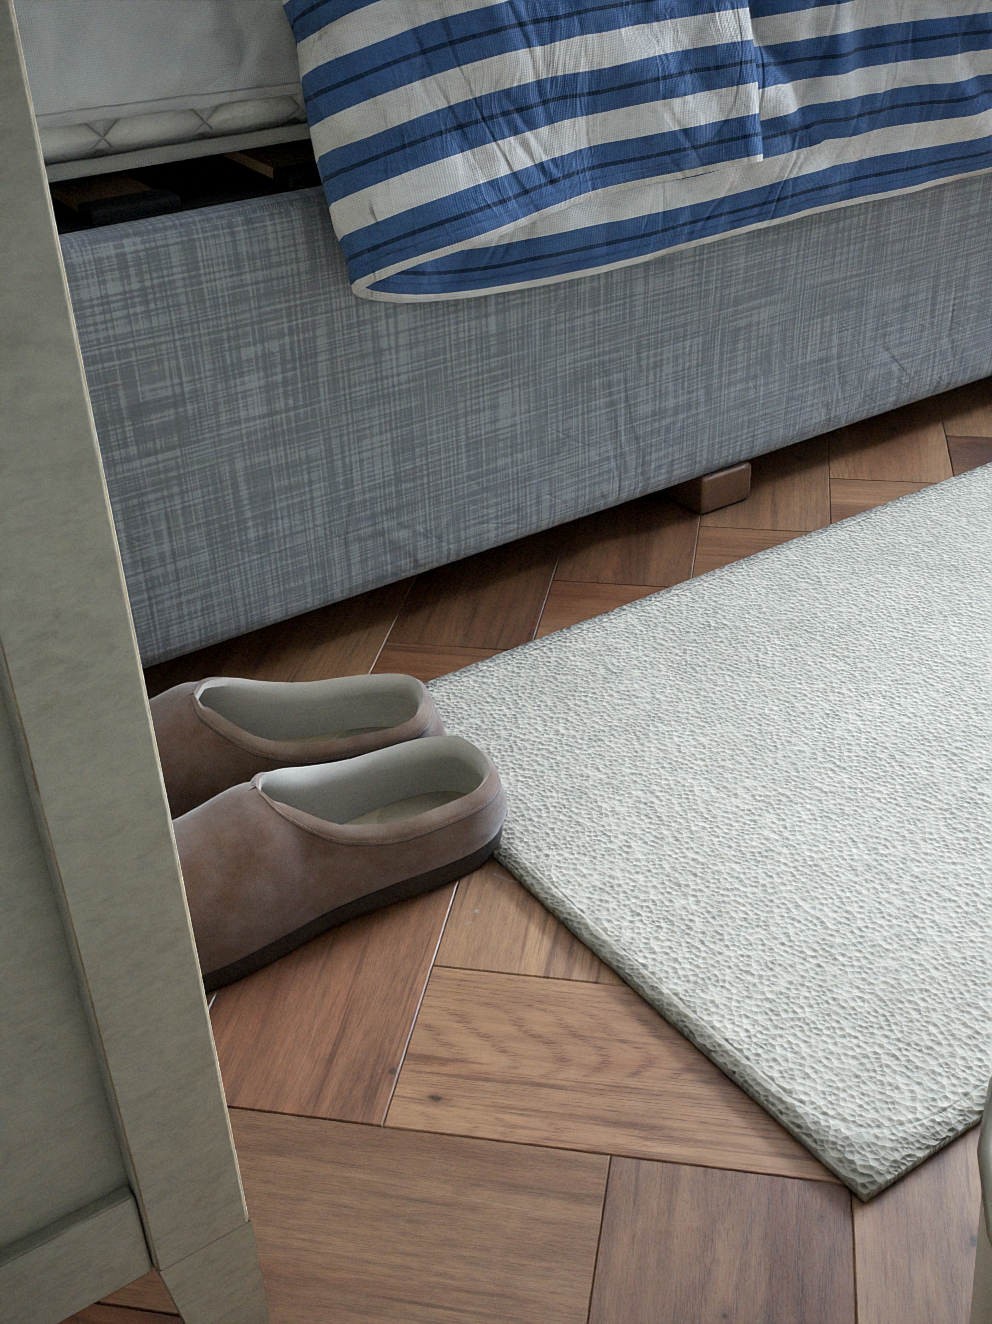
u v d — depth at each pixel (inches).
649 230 42.00
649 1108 28.24
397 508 42.72
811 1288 24.80
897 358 53.03
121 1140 20.42
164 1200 21.20
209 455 38.32
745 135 41.00
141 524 38.00
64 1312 21.15
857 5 44.11
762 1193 26.48
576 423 45.31
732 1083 28.71
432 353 41.07
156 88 34.92
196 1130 20.97
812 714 39.34
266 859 31.10
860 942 31.69
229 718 37.59
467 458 43.45
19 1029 18.82
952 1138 27.26
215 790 35.29
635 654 42.30
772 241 46.75
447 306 40.67
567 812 35.92
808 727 38.81
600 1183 26.78
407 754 35.28
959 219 51.79
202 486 38.58
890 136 46.60
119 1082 19.70
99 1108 20.22
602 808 36.02
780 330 48.92
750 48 40.21
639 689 40.68
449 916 33.18
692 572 47.16
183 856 31.11
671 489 51.37
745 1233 25.77
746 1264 25.24
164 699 35.83
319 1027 30.35
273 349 38.04
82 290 34.46
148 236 34.95
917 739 38.18
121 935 18.63
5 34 13.34
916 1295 24.63
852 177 46.37
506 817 35.83
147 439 37.07
